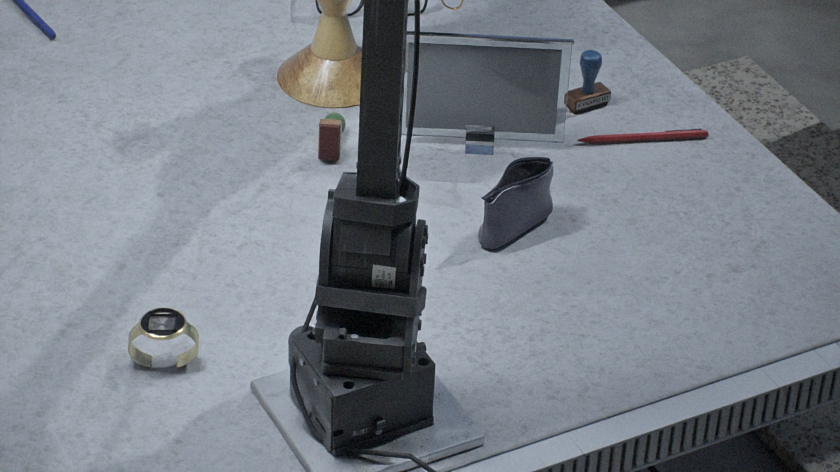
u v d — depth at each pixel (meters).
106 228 2.080
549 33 2.395
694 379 1.929
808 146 3.483
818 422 2.946
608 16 2.428
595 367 1.938
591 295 2.021
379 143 1.743
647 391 1.914
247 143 2.203
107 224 2.085
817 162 3.447
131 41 2.353
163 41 2.355
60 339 1.945
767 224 2.121
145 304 1.989
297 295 2.007
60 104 2.249
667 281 2.042
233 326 1.968
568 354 1.951
